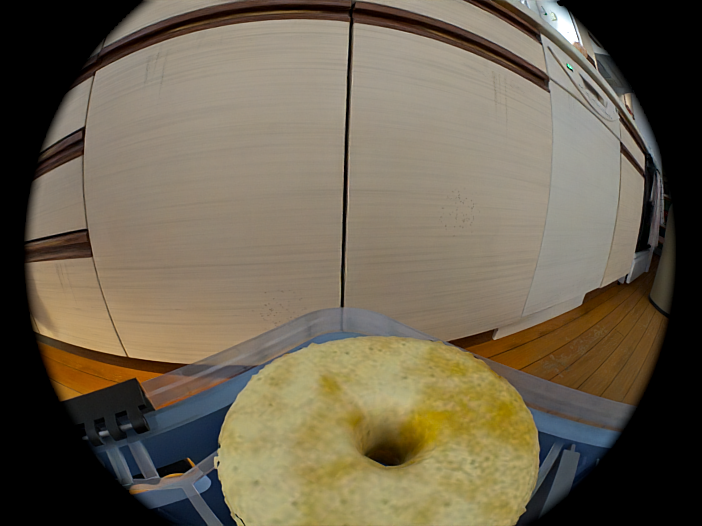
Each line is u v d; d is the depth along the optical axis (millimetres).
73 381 307
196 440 92
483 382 62
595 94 435
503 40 318
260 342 145
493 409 52
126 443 60
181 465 84
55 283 270
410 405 58
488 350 637
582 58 333
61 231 252
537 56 339
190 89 264
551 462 58
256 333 412
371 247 405
